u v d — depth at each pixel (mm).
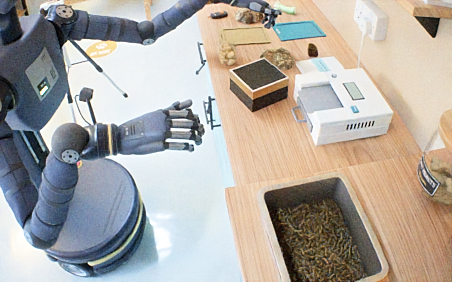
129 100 2314
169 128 636
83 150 598
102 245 1315
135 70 2546
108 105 2288
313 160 935
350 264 572
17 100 846
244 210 675
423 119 921
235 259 1544
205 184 1835
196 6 1180
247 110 1075
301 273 566
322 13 1507
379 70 1131
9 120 915
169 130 634
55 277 1464
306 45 1320
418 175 644
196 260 1545
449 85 776
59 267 1503
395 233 621
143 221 1570
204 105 1715
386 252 596
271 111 1070
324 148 963
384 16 1001
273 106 1085
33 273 1467
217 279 1480
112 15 3209
